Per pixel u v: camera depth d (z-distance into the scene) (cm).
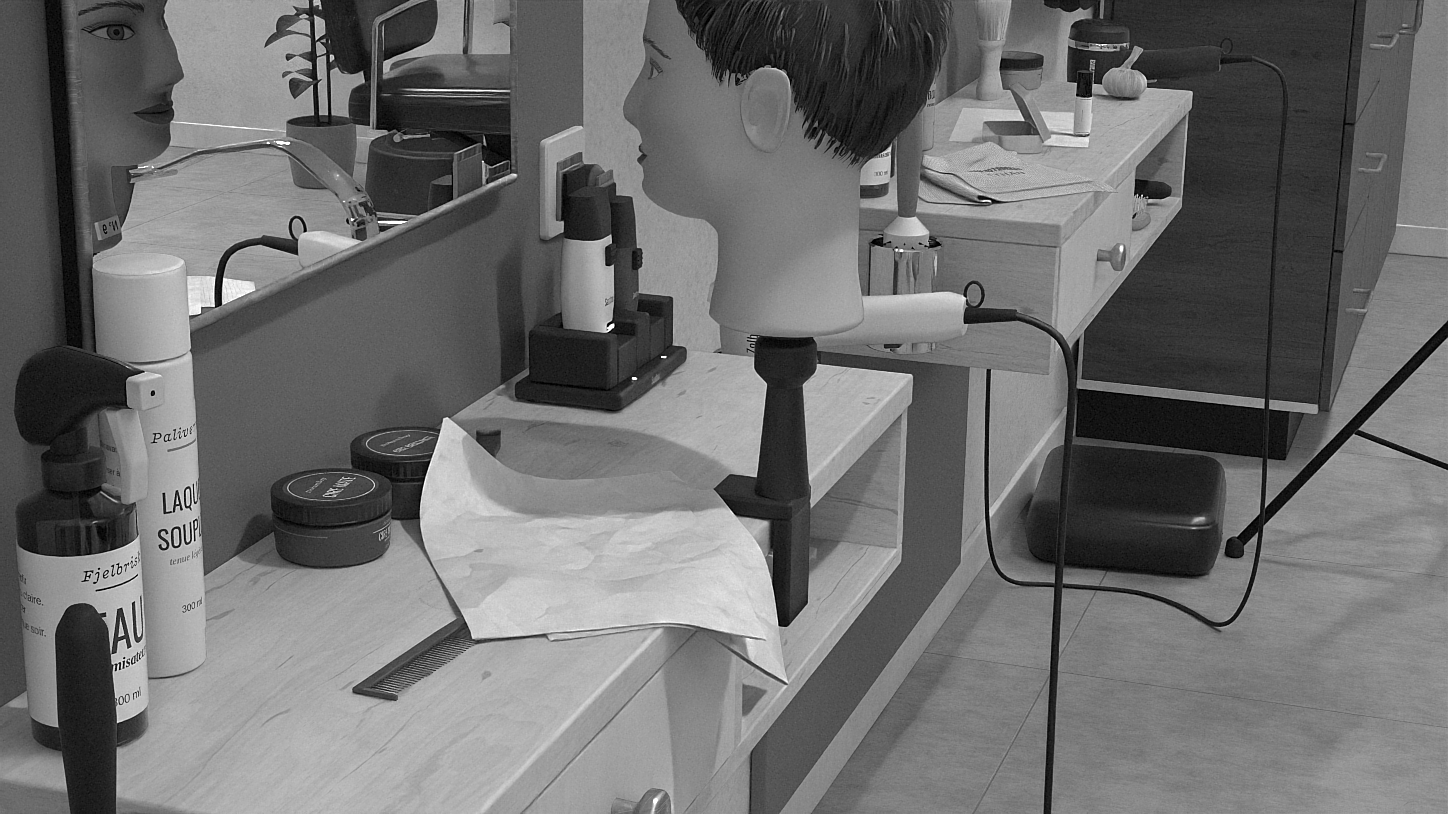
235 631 144.5
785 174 155.2
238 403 155.3
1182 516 383.6
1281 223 430.4
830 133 153.0
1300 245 430.4
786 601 165.8
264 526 160.3
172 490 134.8
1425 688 345.4
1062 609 372.1
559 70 199.2
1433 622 369.5
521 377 196.4
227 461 154.7
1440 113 591.7
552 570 154.0
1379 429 463.2
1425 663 354.1
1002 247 256.6
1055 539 387.1
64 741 114.0
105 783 114.8
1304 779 316.4
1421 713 337.1
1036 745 325.1
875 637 322.5
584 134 204.0
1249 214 431.8
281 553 155.7
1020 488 411.1
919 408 332.0
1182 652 356.6
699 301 245.4
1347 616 371.3
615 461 176.3
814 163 155.1
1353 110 421.3
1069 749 324.0
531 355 188.7
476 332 189.2
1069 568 389.1
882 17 149.2
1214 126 429.6
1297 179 427.4
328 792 124.3
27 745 129.0
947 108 318.7
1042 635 362.0
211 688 136.5
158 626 136.6
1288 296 433.5
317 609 148.0
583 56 209.1
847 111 151.8
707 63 152.5
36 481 134.9
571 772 134.6
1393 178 545.9
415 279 177.9
